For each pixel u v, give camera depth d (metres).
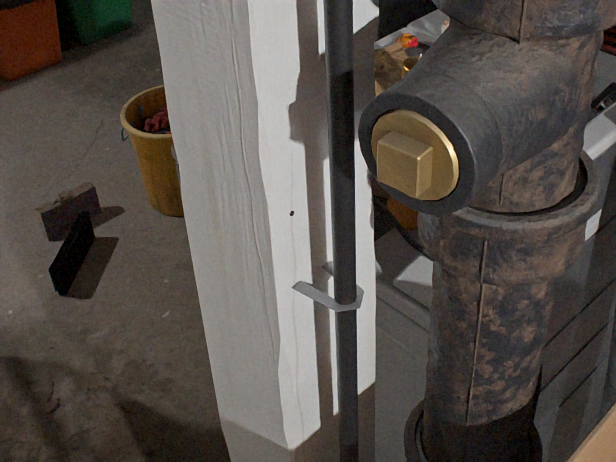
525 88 0.547
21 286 2.559
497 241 0.650
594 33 0.571
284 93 0.637
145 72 3.673
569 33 0.536
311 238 0.746
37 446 2.079
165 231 2.752
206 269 0.841
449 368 0.792
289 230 0.717
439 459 0.887
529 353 0.767
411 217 1.282
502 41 0.559
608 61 1.735
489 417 0.808
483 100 0.530
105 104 3.456
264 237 0.714
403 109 0.531
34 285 2.560
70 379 2.246
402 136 0.534
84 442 2.082
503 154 0.543
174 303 2.471
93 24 3.881
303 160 0.690
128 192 2.940
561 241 0.659
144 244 2.701
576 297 1.421
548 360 1.459
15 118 3.391
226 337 0.884
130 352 2.318
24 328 2.411
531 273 0.669
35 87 3.600
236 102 0.646
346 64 0.586
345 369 0.787
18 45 3.582
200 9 0.624
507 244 0.650
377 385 1.379
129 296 2.503
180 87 0.706
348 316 0.743
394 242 1.299
